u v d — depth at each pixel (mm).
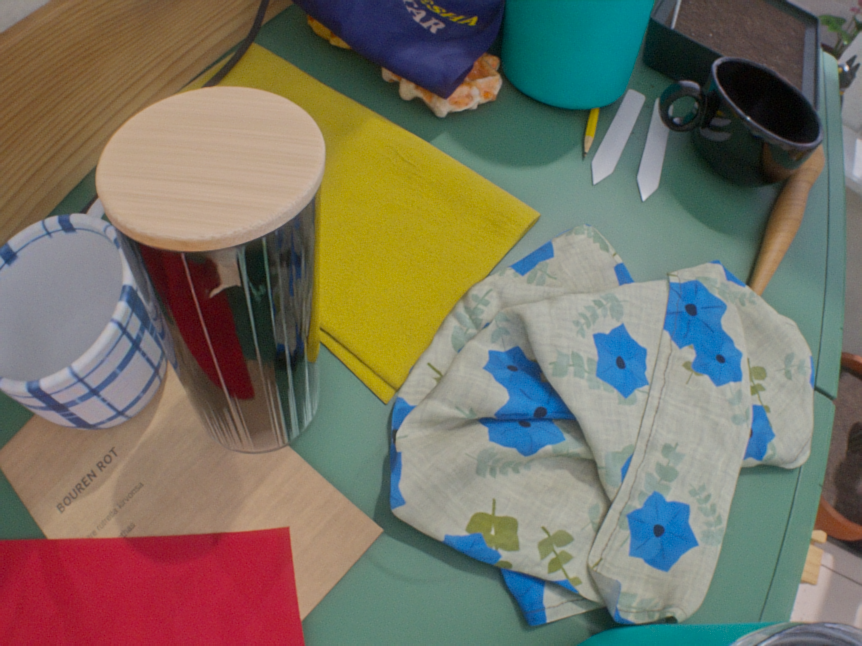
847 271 1042
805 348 290
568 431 263
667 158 387
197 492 246
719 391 269
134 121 146
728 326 285
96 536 229
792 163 326
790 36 449
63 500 234
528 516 246
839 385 867
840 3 1787
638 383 276
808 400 282
